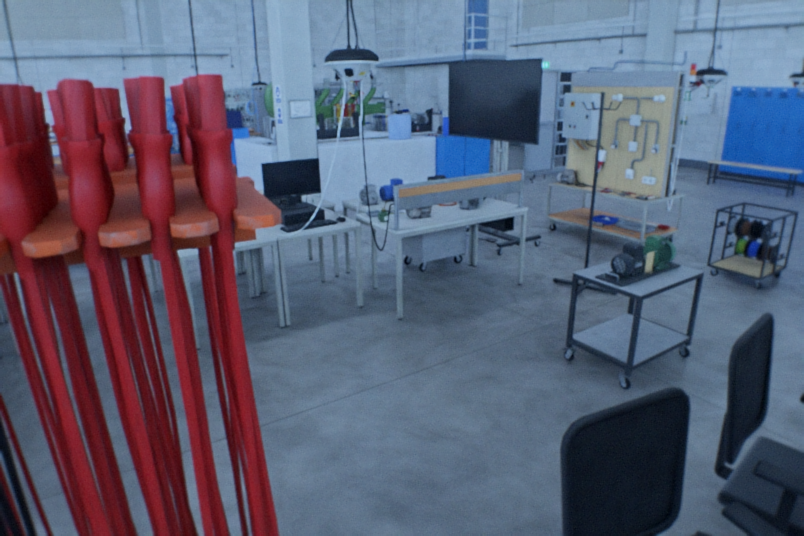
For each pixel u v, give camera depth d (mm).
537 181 10296
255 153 8340
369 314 4359
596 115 6012
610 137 6040
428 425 2907
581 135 6119
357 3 18878
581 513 1335
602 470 1332
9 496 303
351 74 3145
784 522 1516
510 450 2688
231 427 379
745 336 1662
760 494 1692
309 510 2317
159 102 153
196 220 158
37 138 170
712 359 3519
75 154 145
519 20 15334
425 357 3648
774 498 1671
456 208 4697
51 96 246
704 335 3864
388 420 2958
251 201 184
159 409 322
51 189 178
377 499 2378
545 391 3207
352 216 7702
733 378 1618
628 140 5850
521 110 5264
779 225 6900
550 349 3721
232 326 185
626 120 5820
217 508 219
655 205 8134
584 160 6416
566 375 3379
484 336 3938
